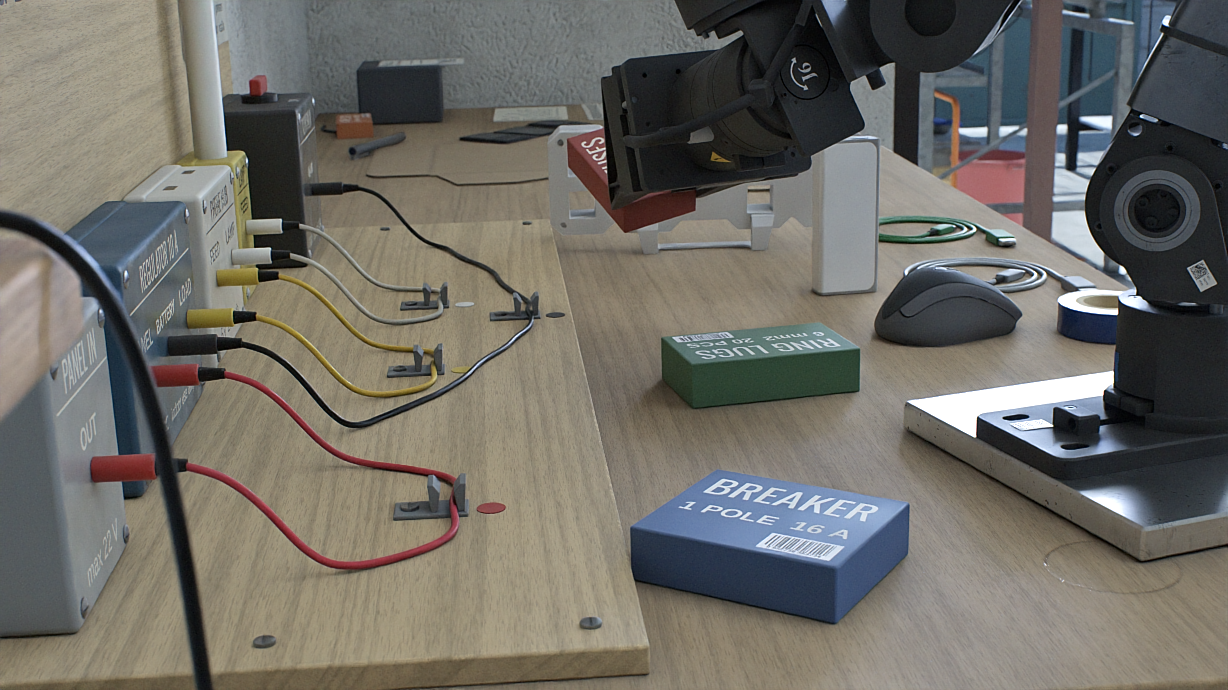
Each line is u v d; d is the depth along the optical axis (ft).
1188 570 2.131
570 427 2.667
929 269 3.303
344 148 6.238
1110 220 2.356
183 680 1.834
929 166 15.497
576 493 2.364
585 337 3.378
